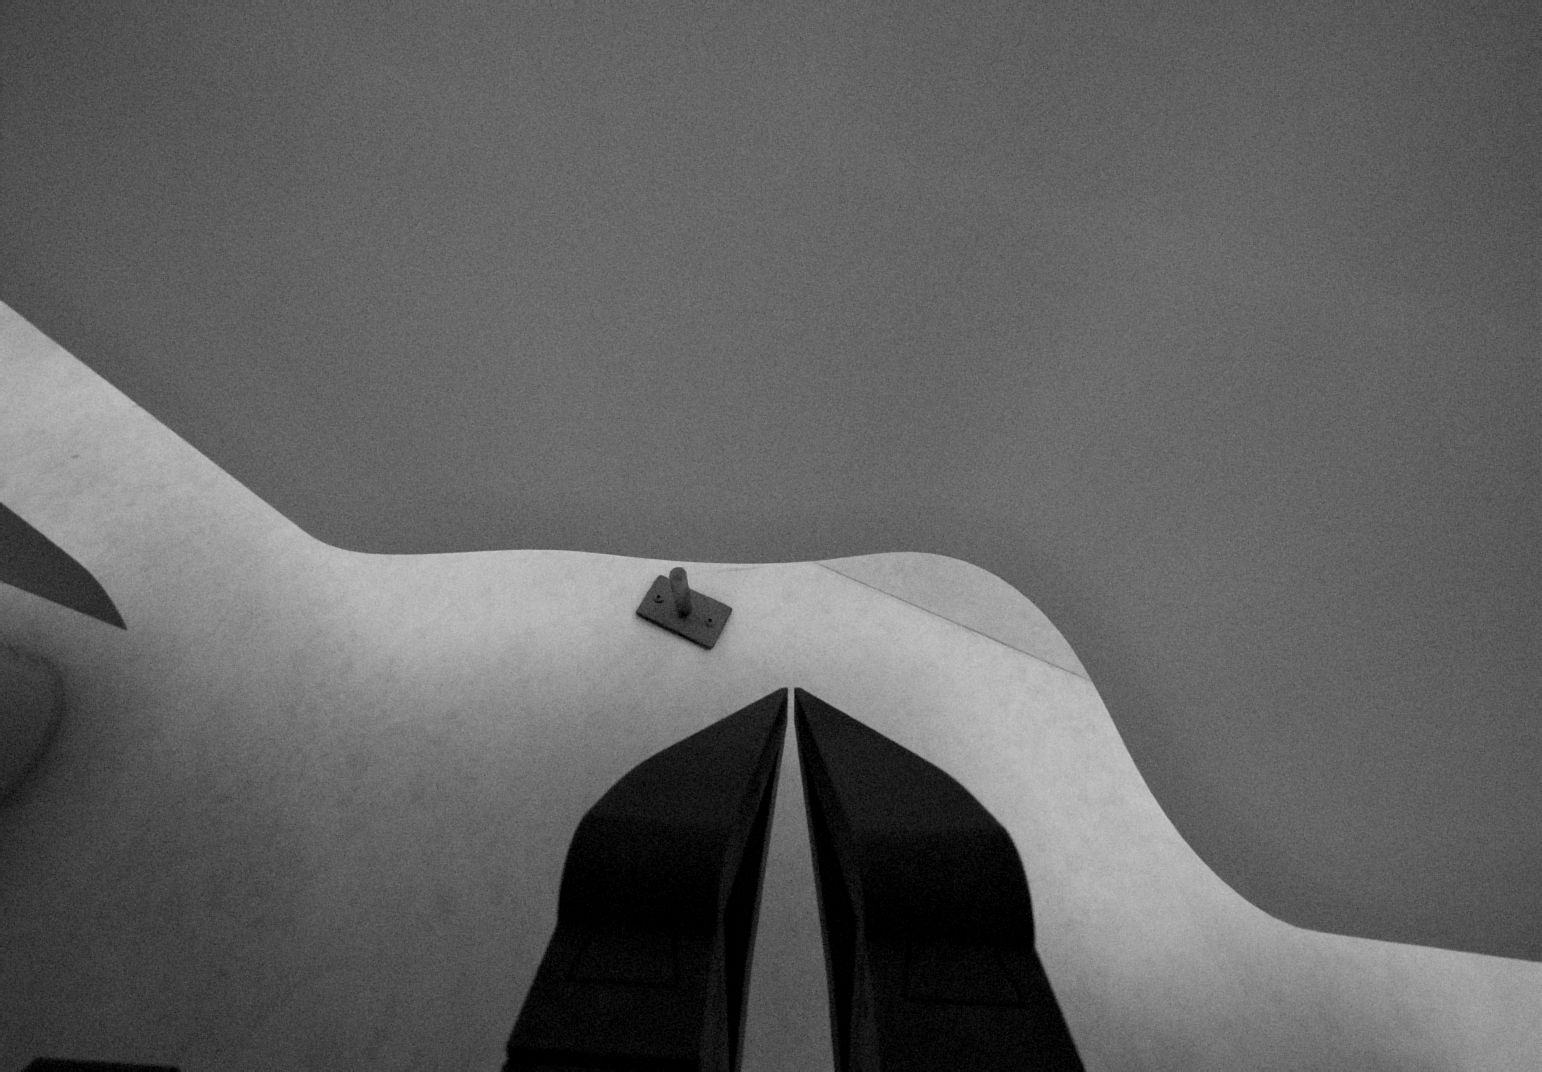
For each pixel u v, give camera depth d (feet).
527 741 0.797
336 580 0.905
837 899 0.310
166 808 0.730
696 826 0.222
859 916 0.209
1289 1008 0.689
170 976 0.646
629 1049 0.170
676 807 0.236
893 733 0.831
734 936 0.295
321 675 0.828
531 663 0.854
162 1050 0.614
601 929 0.205
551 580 0.926
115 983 0.640
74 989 0.635
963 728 0.840
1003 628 0.929
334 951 0.665
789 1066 0.636
